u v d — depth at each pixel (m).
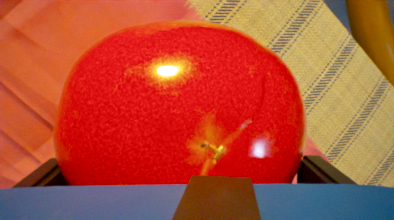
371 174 0.193
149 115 0.099
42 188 0.065
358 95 0.187
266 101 0.109
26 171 0.143
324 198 0.060
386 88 0.194
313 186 0.066
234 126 0.104
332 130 0.183
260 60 0.113
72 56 0.144
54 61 0.142
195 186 0.062
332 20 0.181
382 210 0.056
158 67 0.101
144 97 0.099
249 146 0.106
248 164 0.107
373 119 0.190
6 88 0.138
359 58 0.187
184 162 0.101
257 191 0.063
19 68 0.139
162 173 0.100
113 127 0.100
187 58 0.103
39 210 0.056
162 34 0.108
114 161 0.101
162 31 0.109
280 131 0.112
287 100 0.115
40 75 0.141
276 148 0.111
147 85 0.100
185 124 0.100
